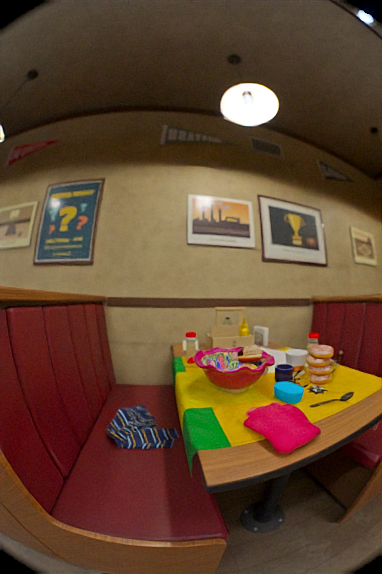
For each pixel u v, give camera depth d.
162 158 1.354
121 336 1.246
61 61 0.548
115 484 0.370
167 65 0.881
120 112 1.316
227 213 1.390
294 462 0.237
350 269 1.604
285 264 1.466
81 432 0.536
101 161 1.274
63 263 1.184
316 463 0.618
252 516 0.472
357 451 0.401
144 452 0.558
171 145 1.373
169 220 1.338
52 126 1.195
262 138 1.528
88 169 1.255
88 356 0.813
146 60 0.801
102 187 1.250
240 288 1.393
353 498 0.298
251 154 1.488
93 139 1.267
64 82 0.793
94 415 0.701
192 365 0.867
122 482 0.386
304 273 1.493
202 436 0.352
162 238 1.323
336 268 1.565
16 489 0.119
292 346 1.442
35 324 0.446
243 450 0.298
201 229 1.351
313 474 0.601
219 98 1.274
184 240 1.347
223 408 0.479
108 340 1.187
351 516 0.250
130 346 1.251
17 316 0.367
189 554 0.158
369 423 0.273
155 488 0.382
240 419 0.417
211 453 0.296
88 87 0.954
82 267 1.225
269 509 0.431
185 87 1.146
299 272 1.485
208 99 1.295
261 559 0.196
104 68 0.792
